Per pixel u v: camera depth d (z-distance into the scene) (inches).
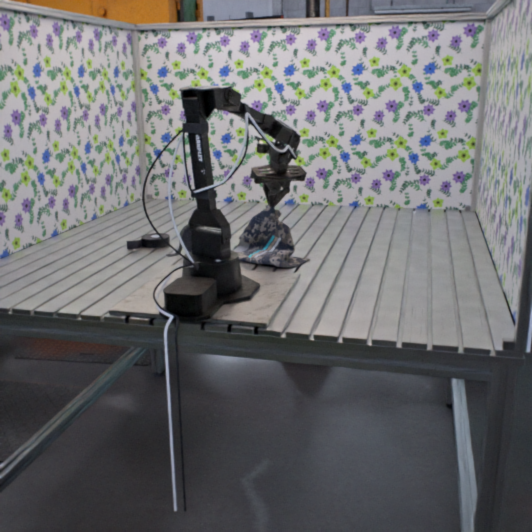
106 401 102.26
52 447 89.51
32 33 72.42
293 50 91.85
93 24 85.34
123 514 75.49
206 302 50.32
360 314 51.52
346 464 84.85
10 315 53.99
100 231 81.15
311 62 91.70
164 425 94.94
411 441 90.08
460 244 72.96
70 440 91.22
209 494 78.98
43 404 101.03
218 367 114.00
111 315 51.87
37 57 73.60
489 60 84.22
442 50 87.03
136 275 63.09
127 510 76.18
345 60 90.48
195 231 55.40
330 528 72.77
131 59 96.79
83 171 85.04
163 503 77.38
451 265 66.45
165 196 103.02
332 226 82.59
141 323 51.04
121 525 73.62
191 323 49.98
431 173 91.84
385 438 90.90
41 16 73.90
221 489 79.92
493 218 68.65
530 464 84.43
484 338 46.51
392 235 79.48
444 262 65.88
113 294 57.00
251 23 91.68
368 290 57.37
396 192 93.81
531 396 102.46
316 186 96.49
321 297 55.65
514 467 83.82
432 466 84.22
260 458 86.40
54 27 76.57
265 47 92.70
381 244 73.33
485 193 78.95
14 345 124.48
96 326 52.17
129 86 96.67
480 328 48.38
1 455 87.30
